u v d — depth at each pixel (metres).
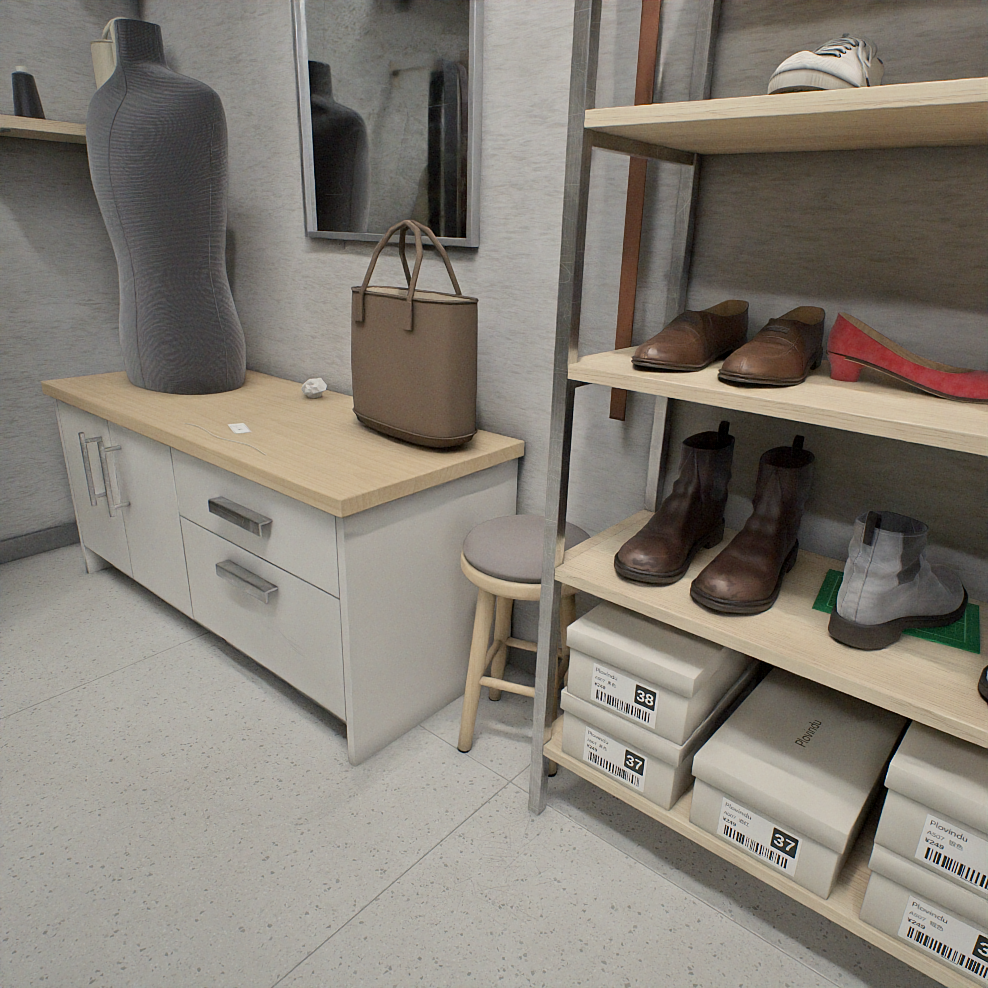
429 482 1.170
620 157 1.099
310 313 1.685
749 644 0.822
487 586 1.116
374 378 1.292
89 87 1.780
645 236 1.106
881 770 0.906
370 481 1.109
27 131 1.556
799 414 0.721
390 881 1.017
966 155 0.830
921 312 0.898
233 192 1.759
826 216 0.939
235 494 1.254
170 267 1.515
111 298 1.940
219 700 1.384
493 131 1.234
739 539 0.934
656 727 0.951
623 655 0.948
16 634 1.576
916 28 0.830
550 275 1.234
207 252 1.537
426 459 1.222
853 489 1.004
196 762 1.225
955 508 0.929
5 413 1.815
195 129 1.408
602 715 0.999
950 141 0.795
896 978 0.908
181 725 1.313
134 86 1.446
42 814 1.109
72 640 1.561
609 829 1.118
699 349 0.873
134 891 0.988
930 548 0.960
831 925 0.975
